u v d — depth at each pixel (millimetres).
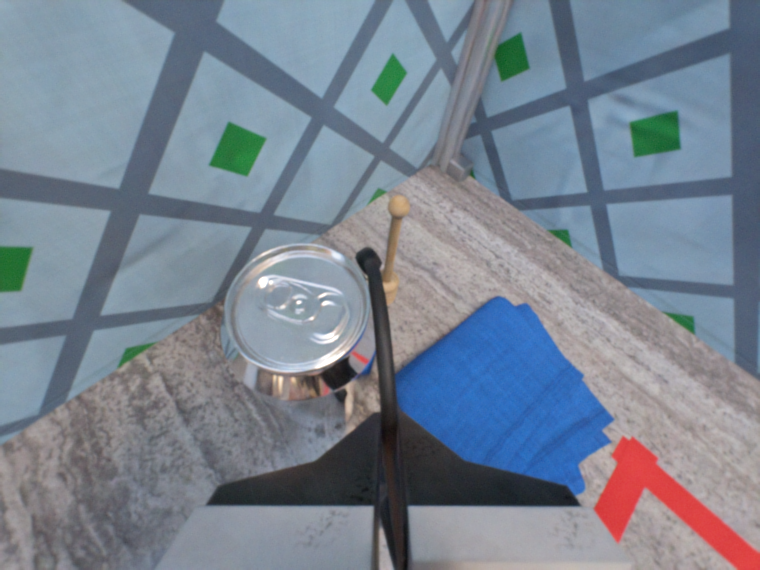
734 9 164
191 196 176
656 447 226
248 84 157
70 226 144
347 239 294
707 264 236
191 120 150
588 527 62
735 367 261
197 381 224
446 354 225
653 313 280
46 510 184
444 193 333
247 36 143
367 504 71
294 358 115
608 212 266
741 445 231
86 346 193
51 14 100
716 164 202
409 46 216
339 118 214
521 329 246
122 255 171
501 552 58
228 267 235
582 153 255
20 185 123
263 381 116
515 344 236
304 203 248
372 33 188
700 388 250
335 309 126
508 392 219
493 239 308
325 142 220
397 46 208
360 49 190
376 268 142
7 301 146
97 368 211
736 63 174
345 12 168
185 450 203
